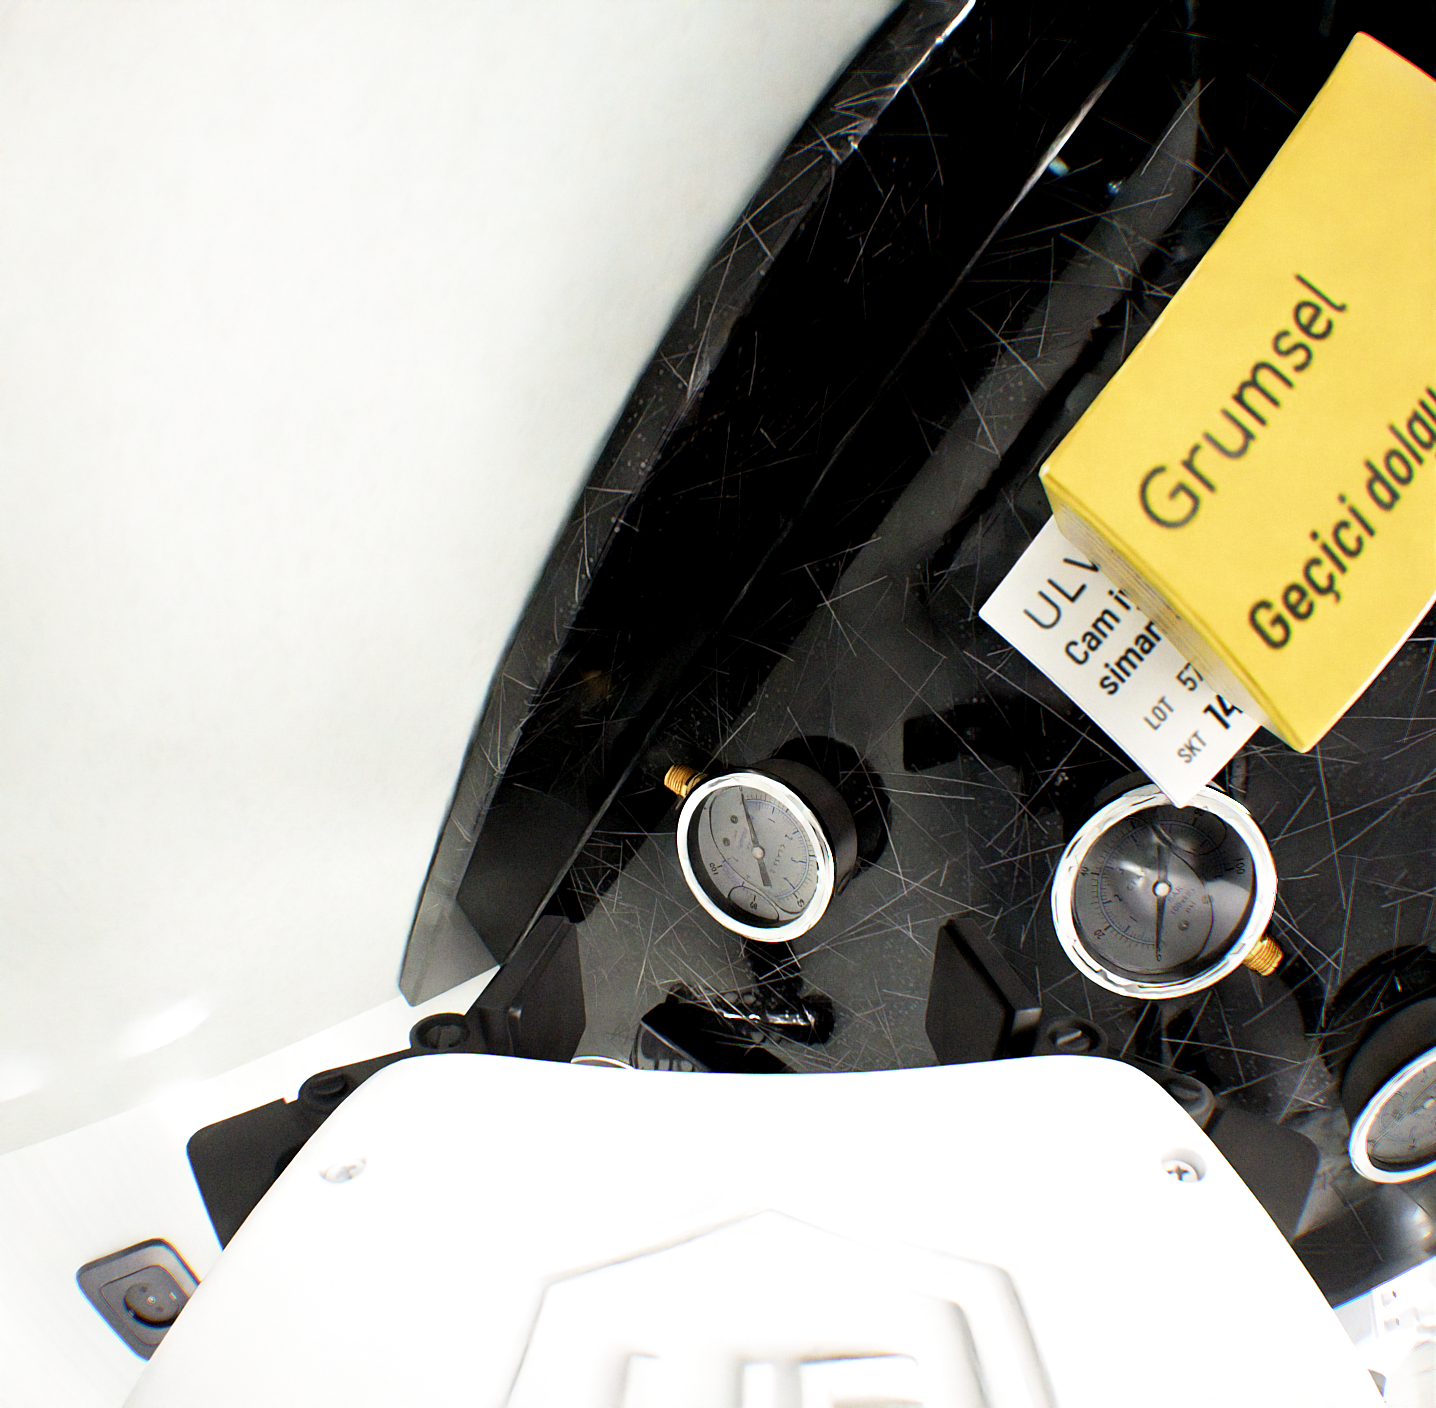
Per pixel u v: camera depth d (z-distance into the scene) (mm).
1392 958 101
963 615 184
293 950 220
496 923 317
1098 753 164
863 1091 54
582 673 194
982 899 193
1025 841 181
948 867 199
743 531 197
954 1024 104
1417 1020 86
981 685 184
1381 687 104
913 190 116
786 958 247
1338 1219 96
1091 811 144
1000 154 118
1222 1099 139
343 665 144
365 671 152
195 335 62
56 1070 122
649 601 190
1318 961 120
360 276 78
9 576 56
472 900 268
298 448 94
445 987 341
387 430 107
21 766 75
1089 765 166
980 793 189
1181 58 82
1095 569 85
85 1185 135
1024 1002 84
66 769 87
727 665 241
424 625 158
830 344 150
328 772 168
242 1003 214
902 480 187
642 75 75
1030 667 173
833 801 212
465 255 88
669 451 143
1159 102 96
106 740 94
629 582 175
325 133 52
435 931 268
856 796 217
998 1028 84
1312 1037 119
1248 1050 135
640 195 100
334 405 94
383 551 129
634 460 145
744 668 237
